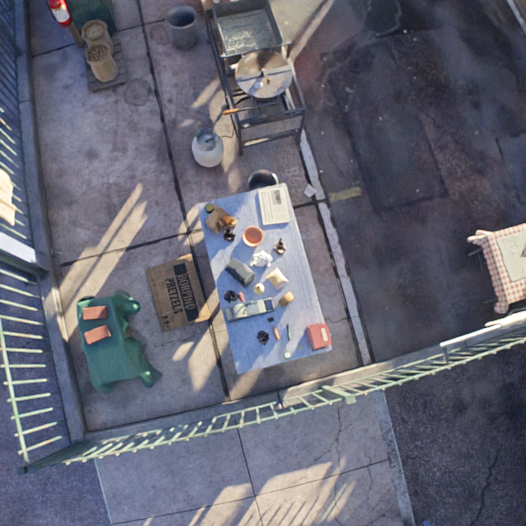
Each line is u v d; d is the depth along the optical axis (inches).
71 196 192.07
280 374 176.29
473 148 193.17
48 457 134.91
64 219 190.13
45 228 186.23
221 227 151.99
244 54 166.91
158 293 181.89
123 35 207.76
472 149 193.08
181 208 189.96
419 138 194.36
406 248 184.90
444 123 195.70
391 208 188.32
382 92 199.01
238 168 192.88
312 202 189.64
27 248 163.47
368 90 199.29
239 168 192.87
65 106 200.80
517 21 207.41
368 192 189.82
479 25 206.62
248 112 197.94
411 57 202.68
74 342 180.00
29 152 191.16
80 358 178.71
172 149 195.19
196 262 185.67
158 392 175.71
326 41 204.78
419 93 198.79
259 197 157.69
